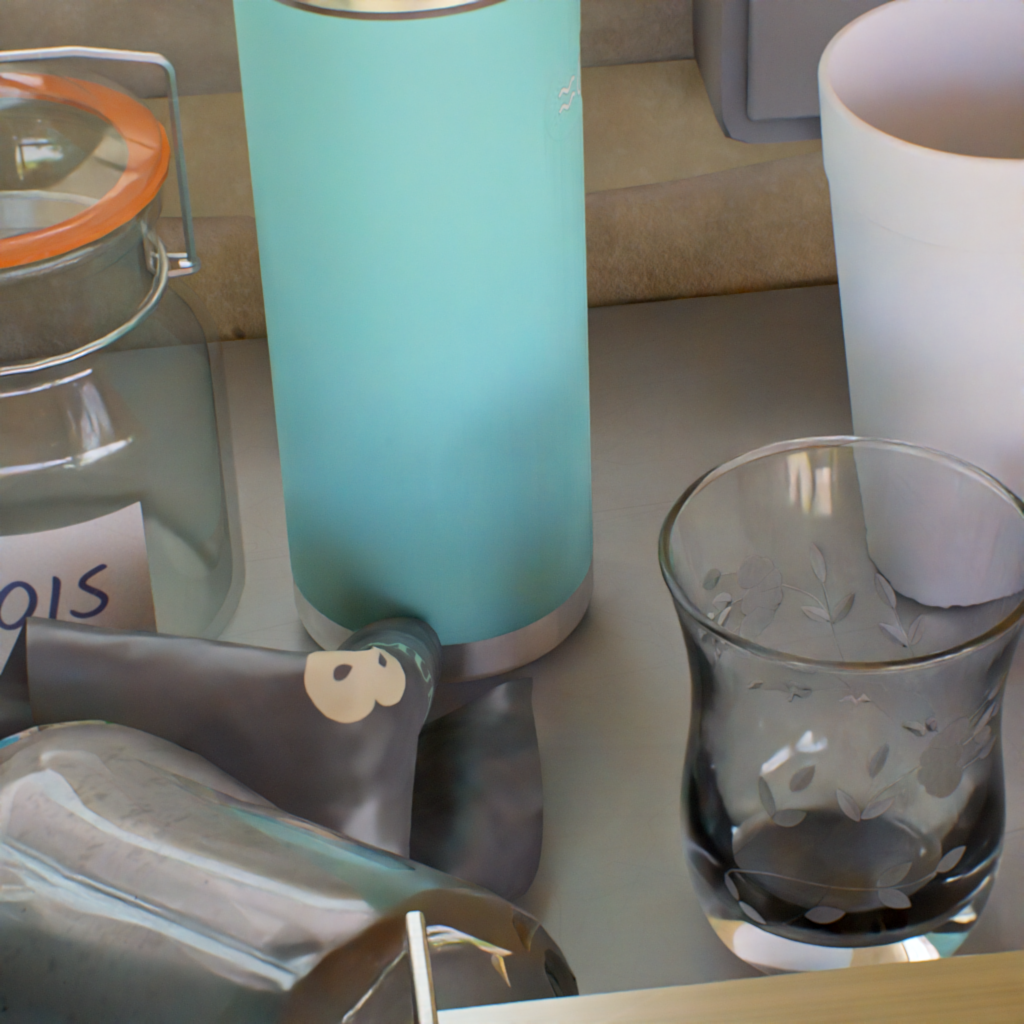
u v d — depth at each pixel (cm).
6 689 66.9
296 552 74.8
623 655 76.0
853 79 72.9
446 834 68.0
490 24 64.2
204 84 84.2
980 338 70.3
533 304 69.0
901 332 71.3
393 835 65.0
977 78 74.8
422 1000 45.0
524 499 71.9
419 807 69.1
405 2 63.3
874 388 73.4
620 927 68.3
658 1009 47.7
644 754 73.0
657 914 68.5
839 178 70.4
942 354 71.0
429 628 72.1
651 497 81.4
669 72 86.3
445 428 69.8
